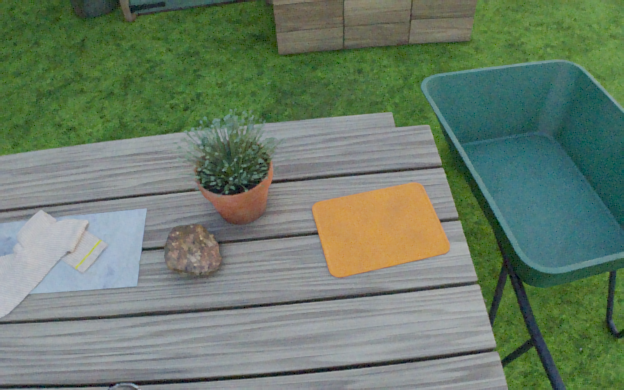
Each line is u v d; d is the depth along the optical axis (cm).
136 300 97.2
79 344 91.9
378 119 166.6
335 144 119.2
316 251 101.9
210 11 296.6
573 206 151.3
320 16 247.6
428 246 100.8
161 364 89.0
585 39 264.4
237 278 99.1
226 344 90.9
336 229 104.5
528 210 151.7
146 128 236.7
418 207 106.7
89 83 261.9
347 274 98.1
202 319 94.1
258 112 238.4
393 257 99.8
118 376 87.9
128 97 251.9
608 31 269.2
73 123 243.0
